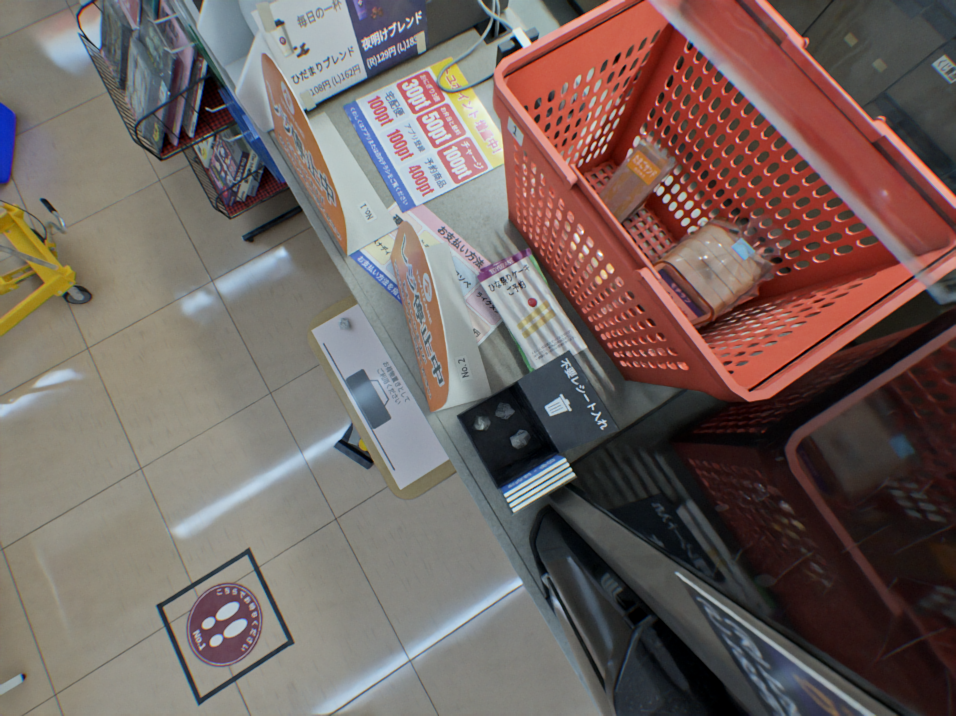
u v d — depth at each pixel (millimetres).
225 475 1304
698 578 192
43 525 1277
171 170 1517
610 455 451
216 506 1286
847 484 189
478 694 1182
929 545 138
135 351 1384
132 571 1250
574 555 349
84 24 1647
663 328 336
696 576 194
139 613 1227
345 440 1299
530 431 537
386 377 736
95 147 1537
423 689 1185
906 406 219
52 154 1532
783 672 93
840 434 231
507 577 1242
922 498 158
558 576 365
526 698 1179
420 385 553
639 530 261
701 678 216
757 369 335
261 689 1187
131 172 1516
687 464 312
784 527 187
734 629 108
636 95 512
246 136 759
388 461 707
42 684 1192
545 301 558
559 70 397
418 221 599
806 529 178
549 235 486
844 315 334
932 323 294
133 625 1221
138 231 1470
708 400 431
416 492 698
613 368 557
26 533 1273
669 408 490
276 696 1183
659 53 465
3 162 1485
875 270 386
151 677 1194
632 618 231
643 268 323
